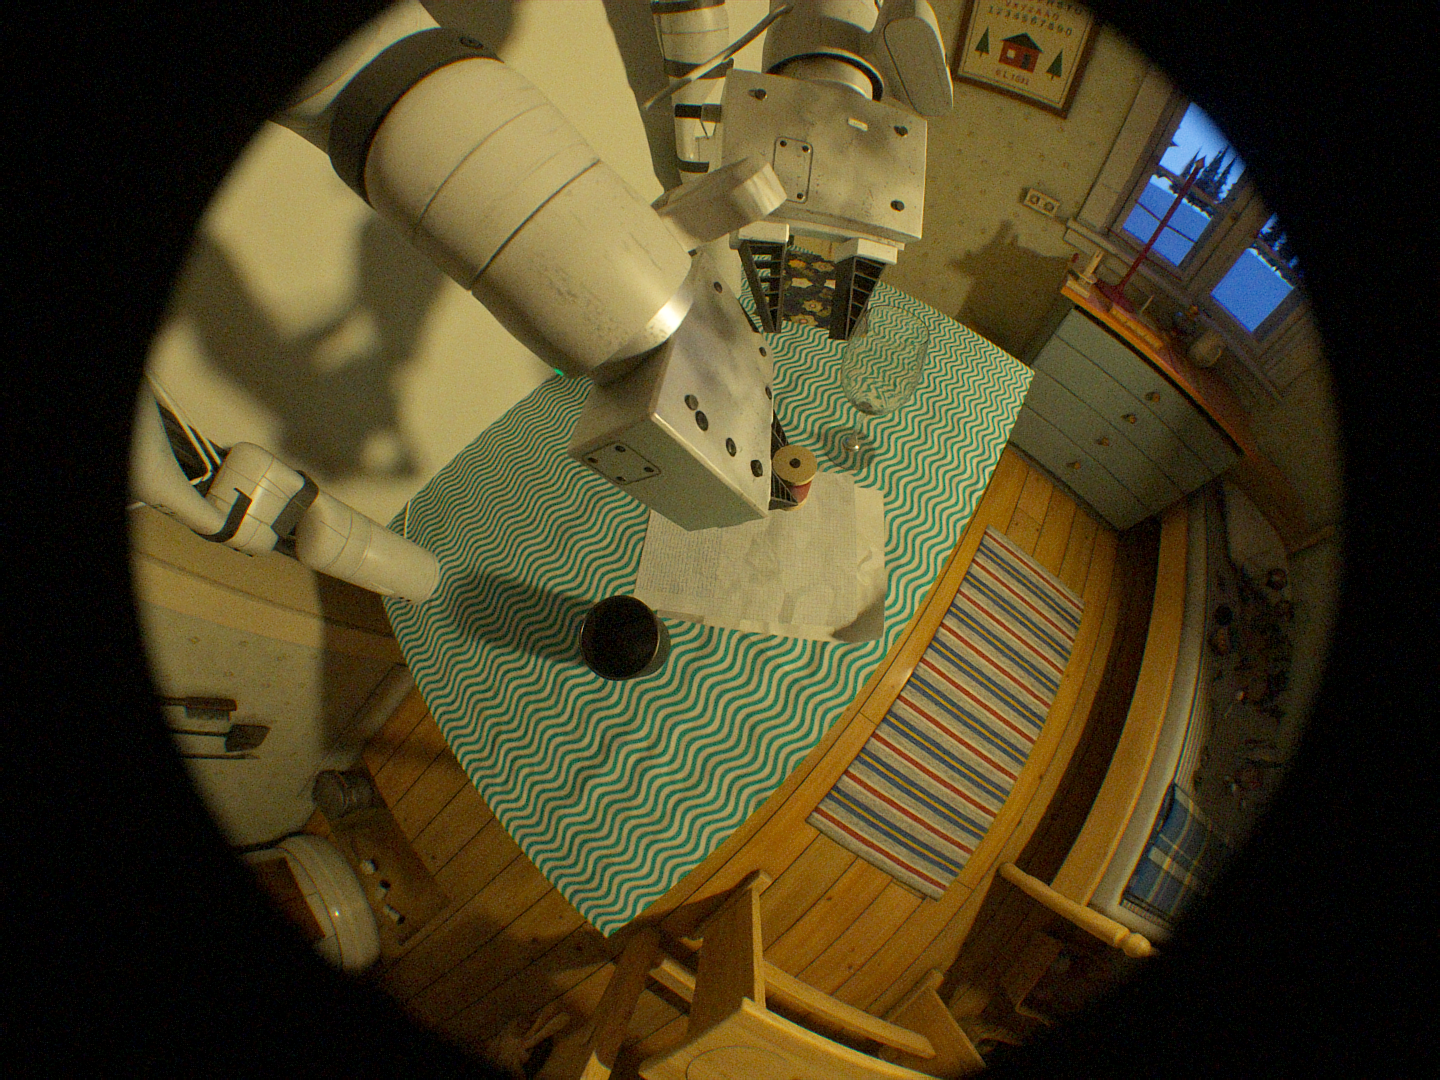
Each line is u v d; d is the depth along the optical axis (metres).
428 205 0.060
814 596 0.427
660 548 0.458
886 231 0.161
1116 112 0.416
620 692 0.380
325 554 0.257
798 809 0.885
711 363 0.146
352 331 0.286
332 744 0.736
